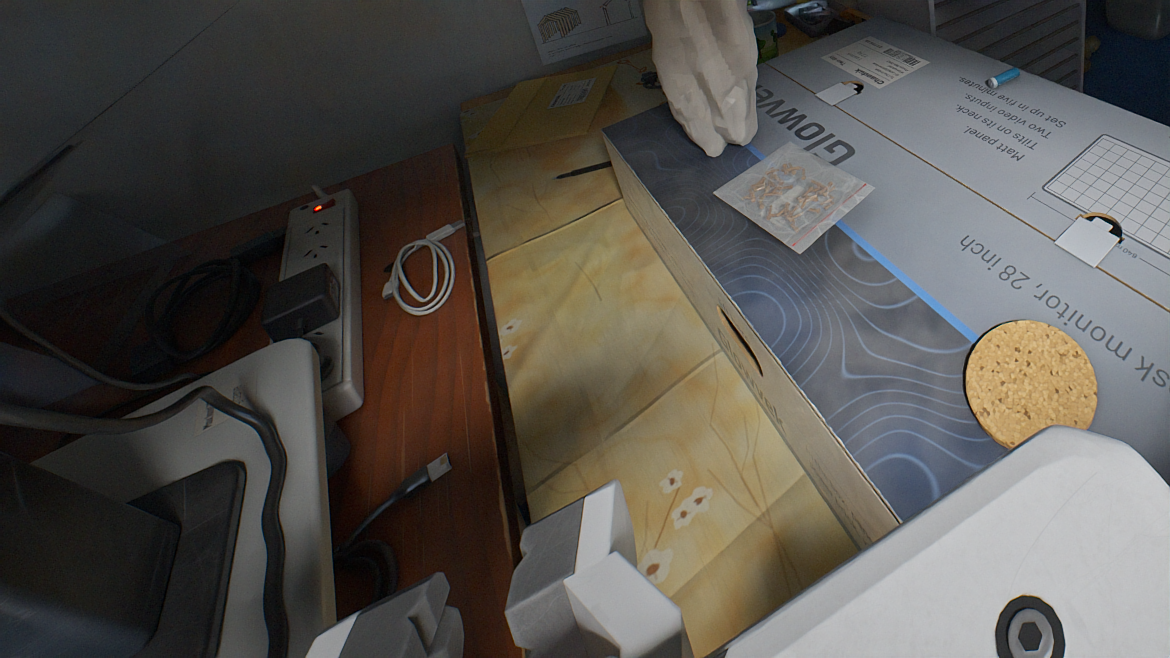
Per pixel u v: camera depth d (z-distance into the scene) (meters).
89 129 0.839
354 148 1.042
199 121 0.909
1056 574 0.073
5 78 0.782
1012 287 0.473
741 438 0.502
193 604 0.311
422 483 0.468
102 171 0.855
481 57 1.139
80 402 0.561
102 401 0.561
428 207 0.804
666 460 0.489
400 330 0.616
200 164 0.920
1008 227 0.535
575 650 0.092
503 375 1.295
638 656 0.078
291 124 0.980
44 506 0.292
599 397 0.543
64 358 0.334
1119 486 0.083
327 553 0.347
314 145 1.005
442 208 0.800
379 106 1.052
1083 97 0.738
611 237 0.741
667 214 0.579
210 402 0.382
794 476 0.472
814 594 0.076
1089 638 0.067
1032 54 1.915
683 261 0.588
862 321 0.451
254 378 0.448
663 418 0.522
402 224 0.774
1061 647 0.066
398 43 1.049
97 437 0.412
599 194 0.823
